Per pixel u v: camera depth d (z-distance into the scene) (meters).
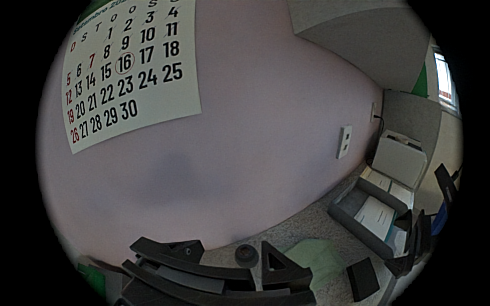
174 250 0.056
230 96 0.180
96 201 0.111
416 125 0.334
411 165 0.265
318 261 0.206
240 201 0.260
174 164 0.177
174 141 0.167
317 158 0.331
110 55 0.070
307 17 0.130
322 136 0.308
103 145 0.110
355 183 0.437
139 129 0.137
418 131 0.322
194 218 0.226
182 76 0.138
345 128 0.339
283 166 0.278
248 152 0.226
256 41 0.162
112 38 0.057
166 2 0.073
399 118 0.481
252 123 0.211
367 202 0.330
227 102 0.182
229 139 0.203
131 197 0.154
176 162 0.178
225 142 0.202
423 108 0.238
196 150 0.186
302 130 0.266
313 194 0.405
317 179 0.376
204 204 0.225
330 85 0.264
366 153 0.645
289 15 0.158
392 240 0.136
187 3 0.089
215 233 0.268
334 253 0.215
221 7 0.116
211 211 0.238
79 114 0.065
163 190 0.180
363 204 0.339
